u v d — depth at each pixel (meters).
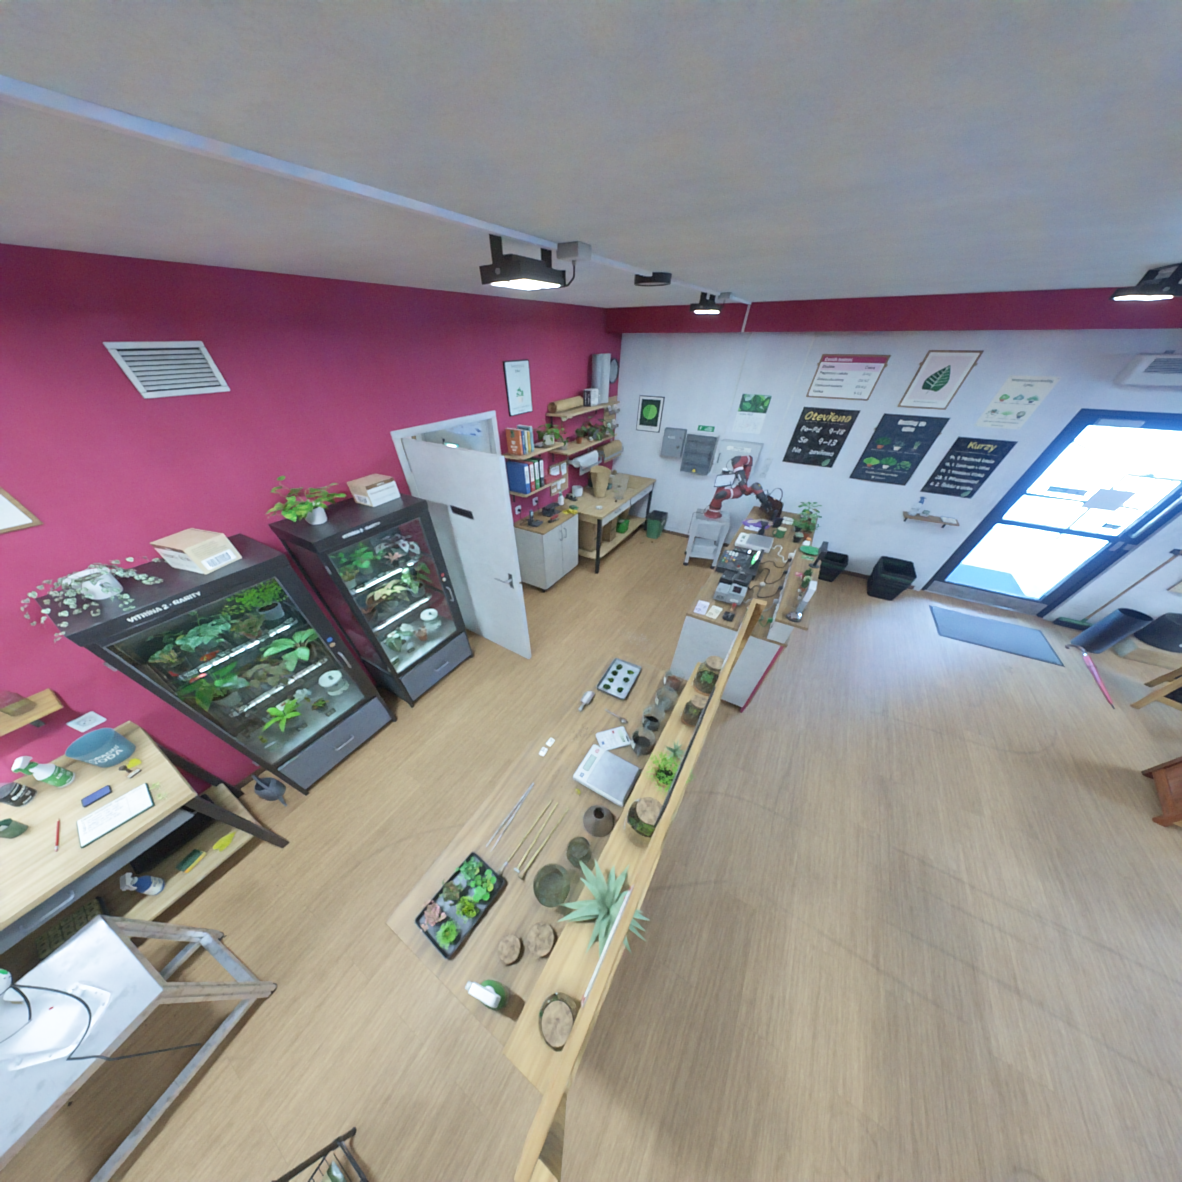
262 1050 1.497
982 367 2.954
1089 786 2.357
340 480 2.176
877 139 0.541
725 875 1.976
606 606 3.948
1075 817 2.206
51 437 1.299
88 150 0.562
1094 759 2.506
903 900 1.886
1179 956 1.712
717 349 3.772
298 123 0.494
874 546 4.123
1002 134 0.529
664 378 4.186
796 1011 1.577
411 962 1.706
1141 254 1.335
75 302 1.240
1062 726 2.718
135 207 0.807
